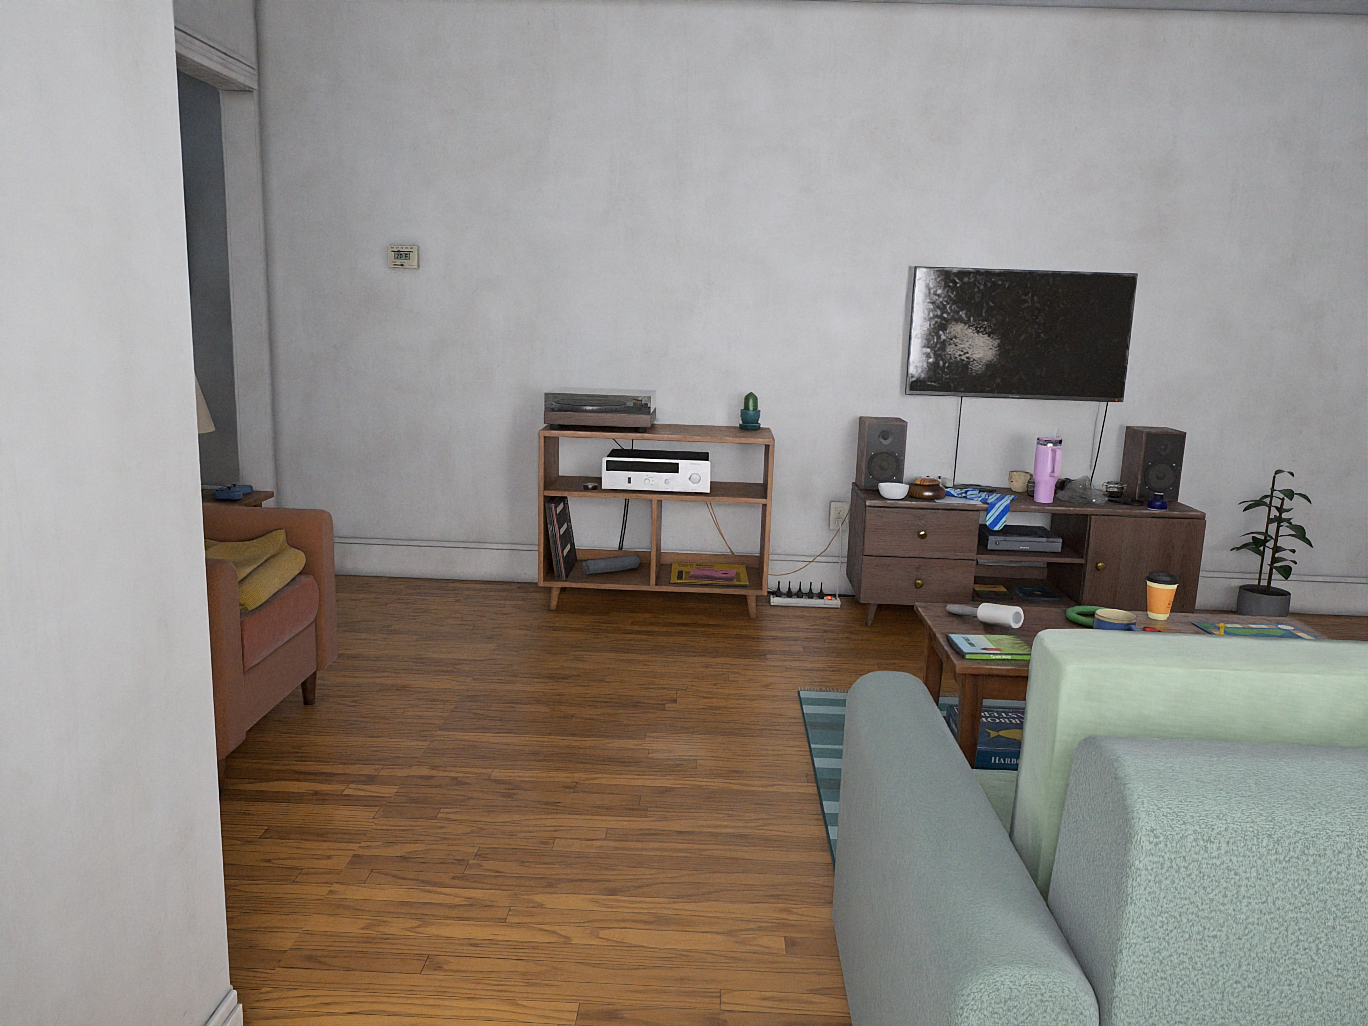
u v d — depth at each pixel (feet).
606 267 14.145
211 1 12.484
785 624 13.356
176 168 4.336
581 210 14.012
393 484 14.823
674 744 9.537
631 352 14.355
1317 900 3.121
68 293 3.651
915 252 13.975
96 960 3.977
